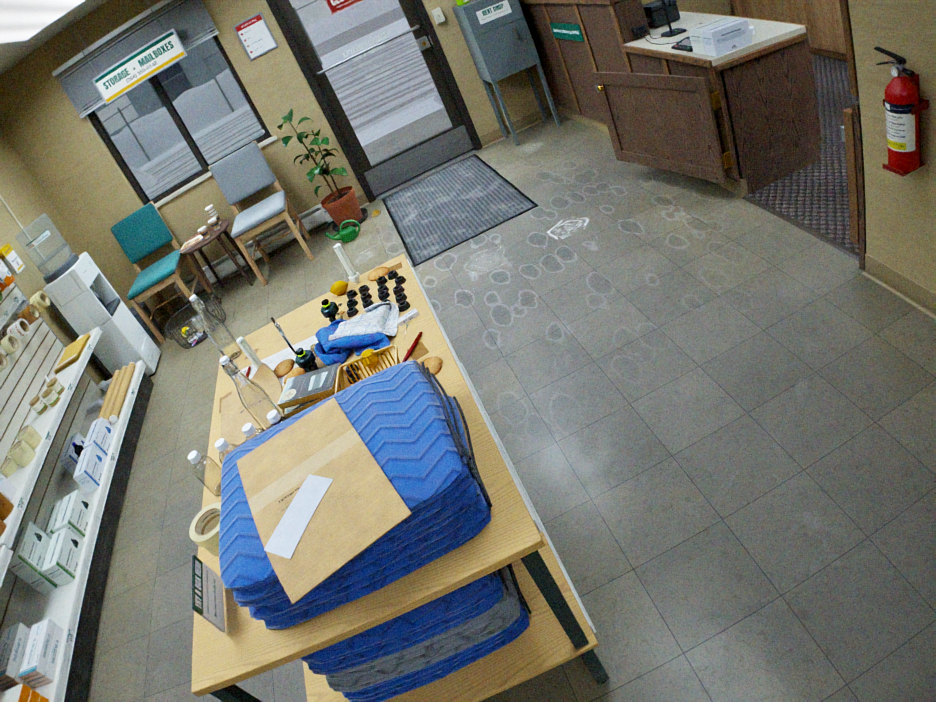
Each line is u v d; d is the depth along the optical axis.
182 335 4.387
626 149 3.399
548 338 2.664
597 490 1.954
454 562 1.068
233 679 1.034
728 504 1.720
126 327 3.897
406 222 4.282
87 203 4.243
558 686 1.500
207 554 1.323
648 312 2.539
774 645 1.351
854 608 1.323
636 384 2.249
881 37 1.509
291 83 4.270
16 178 3.726
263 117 4.343
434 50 4.433
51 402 2.874
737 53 2.513
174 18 3.723
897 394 1.731
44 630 1.958
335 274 4.079
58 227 4.130
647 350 2.366
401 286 1.920
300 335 1.970
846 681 1.199
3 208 3.447
